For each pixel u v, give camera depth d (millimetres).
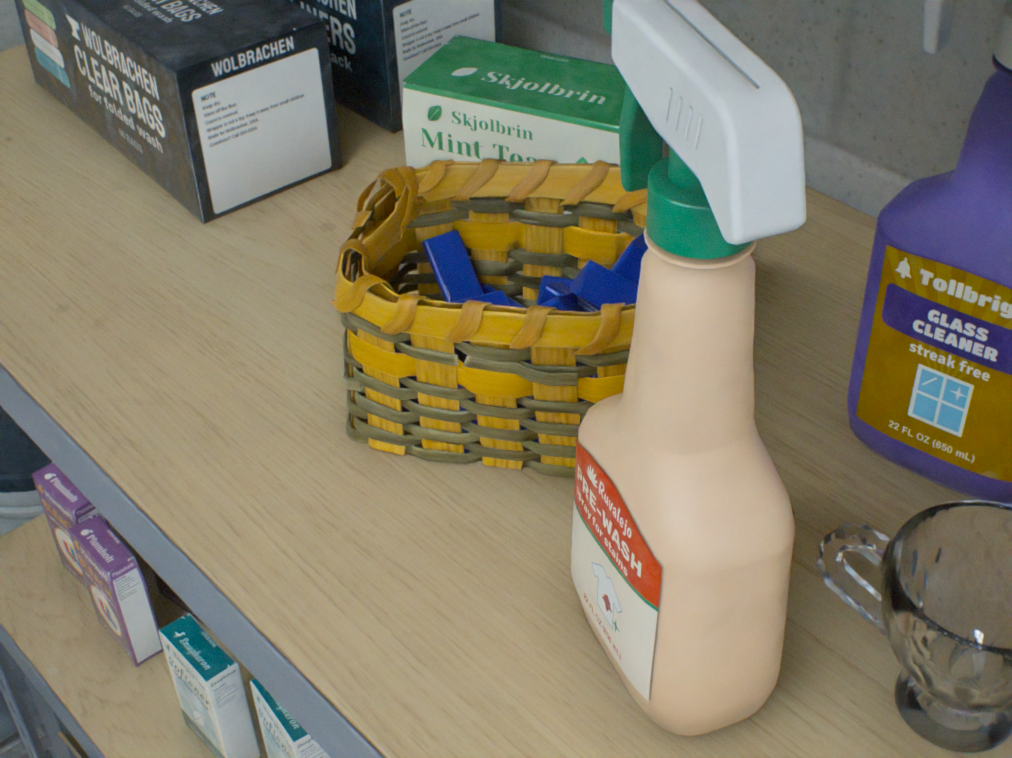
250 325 726
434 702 530
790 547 461
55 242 796
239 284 756
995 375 555
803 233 780
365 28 852
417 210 652
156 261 777
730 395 438
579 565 529
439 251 667
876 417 608
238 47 764
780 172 370
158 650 1099
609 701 528
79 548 1059
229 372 695
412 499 619
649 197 408
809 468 628
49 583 1166
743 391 441
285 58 784
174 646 965
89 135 896
